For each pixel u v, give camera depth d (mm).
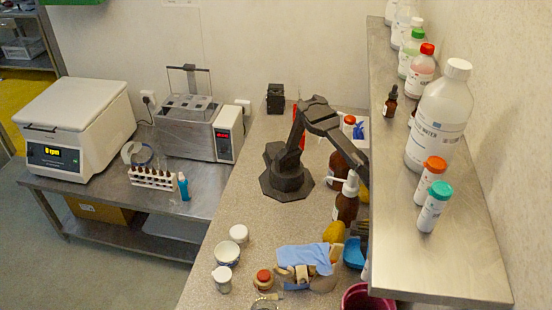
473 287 487
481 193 635
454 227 574
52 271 1994
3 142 2692
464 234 562
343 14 1531
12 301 1824
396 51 1114
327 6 1522
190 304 978
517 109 546
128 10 1702
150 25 1739
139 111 2136
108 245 2164
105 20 1761
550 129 447
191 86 1786
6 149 2732
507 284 488
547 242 419
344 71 1713
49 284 1926
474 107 736
